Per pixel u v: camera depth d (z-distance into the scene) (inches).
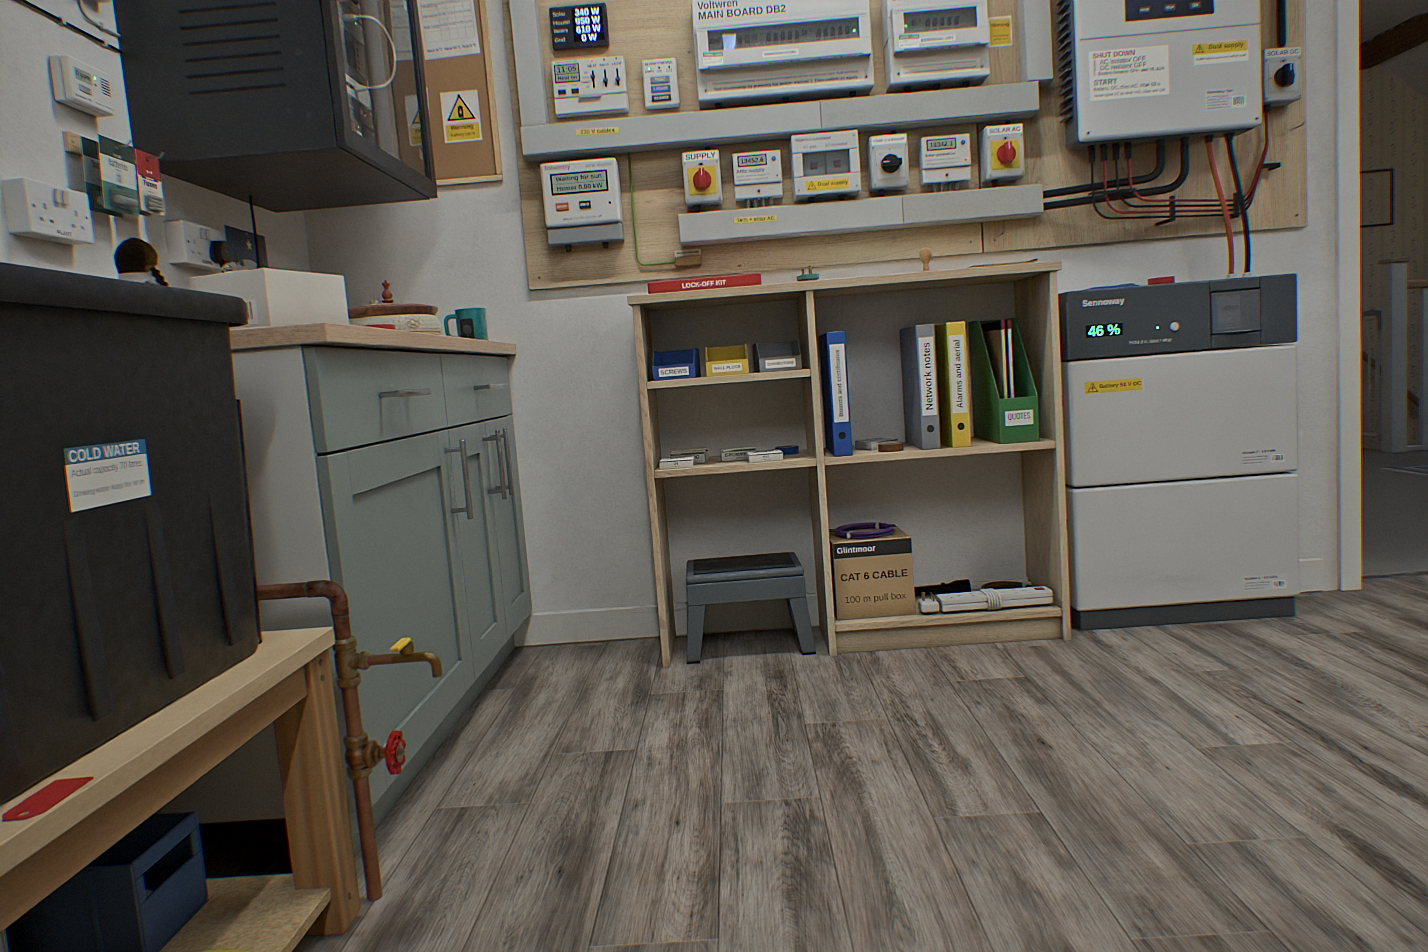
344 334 54.88
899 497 100.01
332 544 54.22
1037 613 90.02
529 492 100.98
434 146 97.06
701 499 100.58
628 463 100.36
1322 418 97.98
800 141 92.43
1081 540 91.37
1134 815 56.17
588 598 102.07
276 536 54.19
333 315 58.96
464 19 95.59
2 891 28.37
